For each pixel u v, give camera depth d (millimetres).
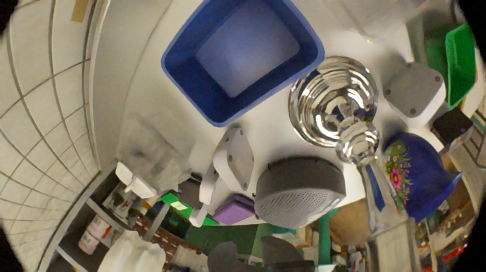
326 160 198
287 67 129
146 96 225
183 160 297
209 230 2316
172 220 2196
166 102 220
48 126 86
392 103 97
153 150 316
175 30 149
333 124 132
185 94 141
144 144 316
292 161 205
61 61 65
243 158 191
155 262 382
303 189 167
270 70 152
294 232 1287
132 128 296
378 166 62
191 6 127
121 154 417
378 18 75
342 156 96
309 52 106
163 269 1409
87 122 195
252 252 1102
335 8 91
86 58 104
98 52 95
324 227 1443
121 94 213
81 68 106
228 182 171
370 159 69
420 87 60
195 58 165
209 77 174
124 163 275
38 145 71
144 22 123
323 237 1338
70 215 242
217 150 165
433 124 87
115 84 173
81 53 90
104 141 271
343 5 85
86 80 130
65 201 212
